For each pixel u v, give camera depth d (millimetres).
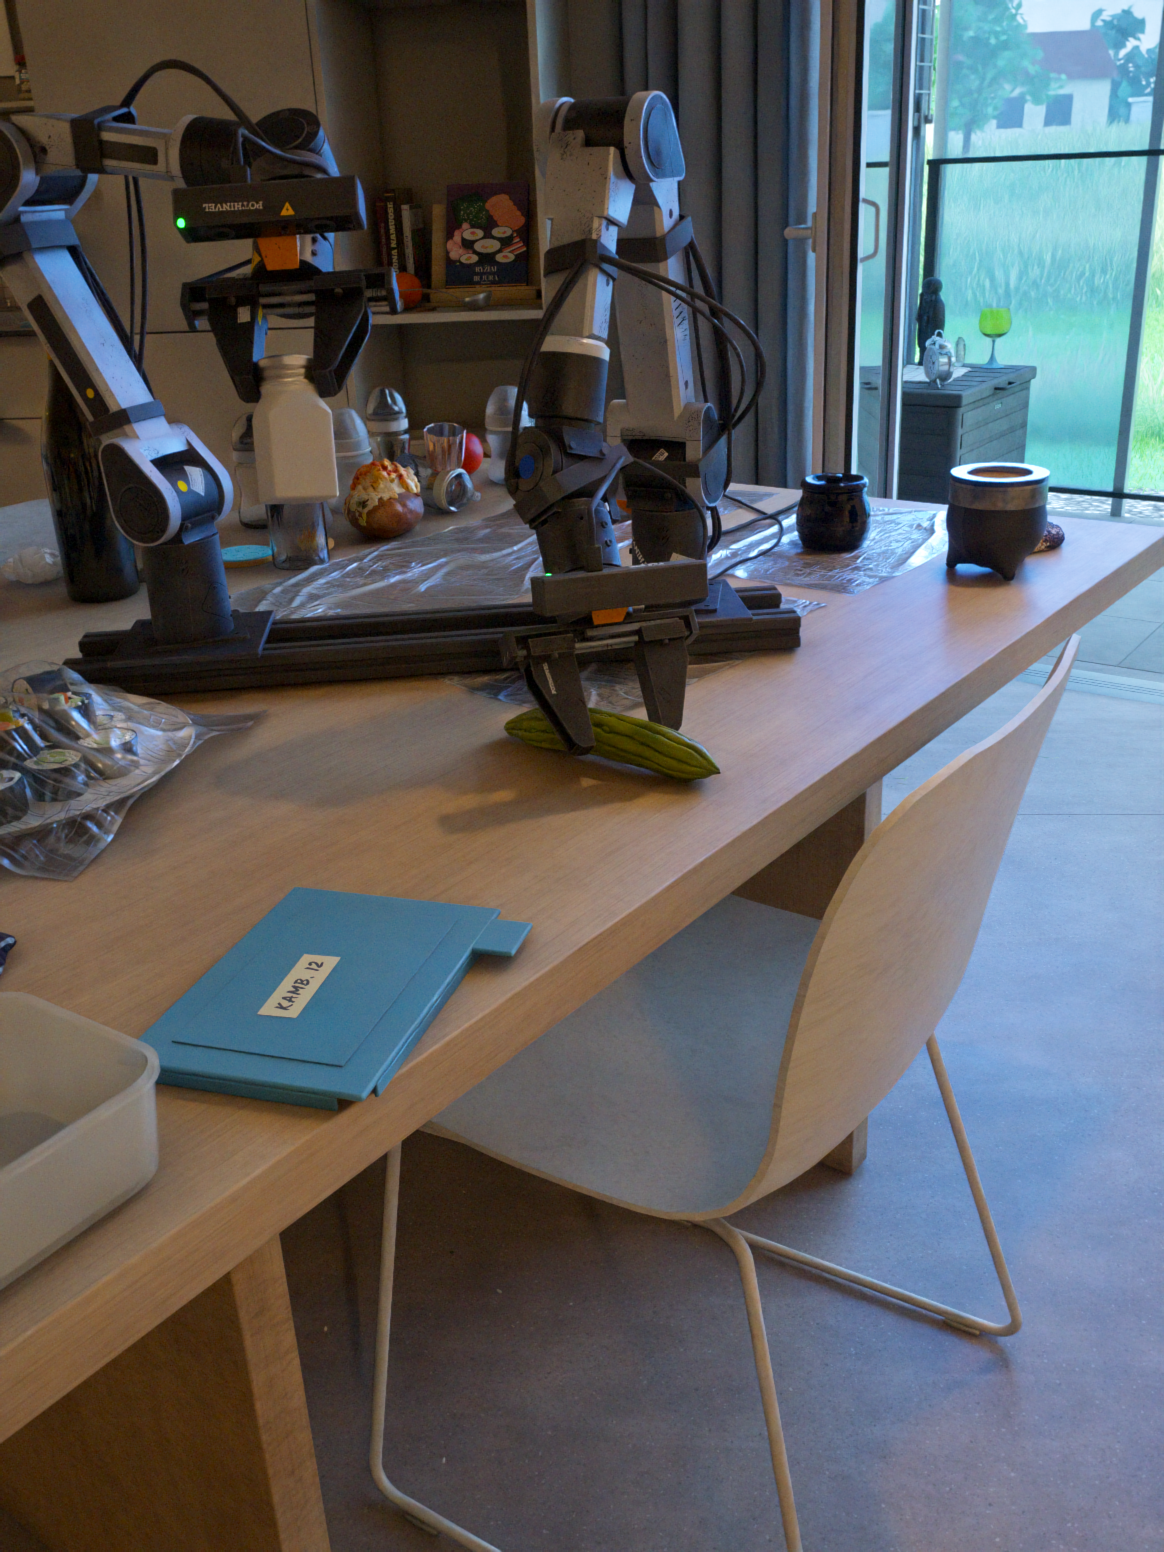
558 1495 1367
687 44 3023
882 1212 1714
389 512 1715
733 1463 1392
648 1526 1332
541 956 807
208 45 2859
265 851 950
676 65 3160
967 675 1215
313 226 955
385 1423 1455
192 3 2831
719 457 1248
